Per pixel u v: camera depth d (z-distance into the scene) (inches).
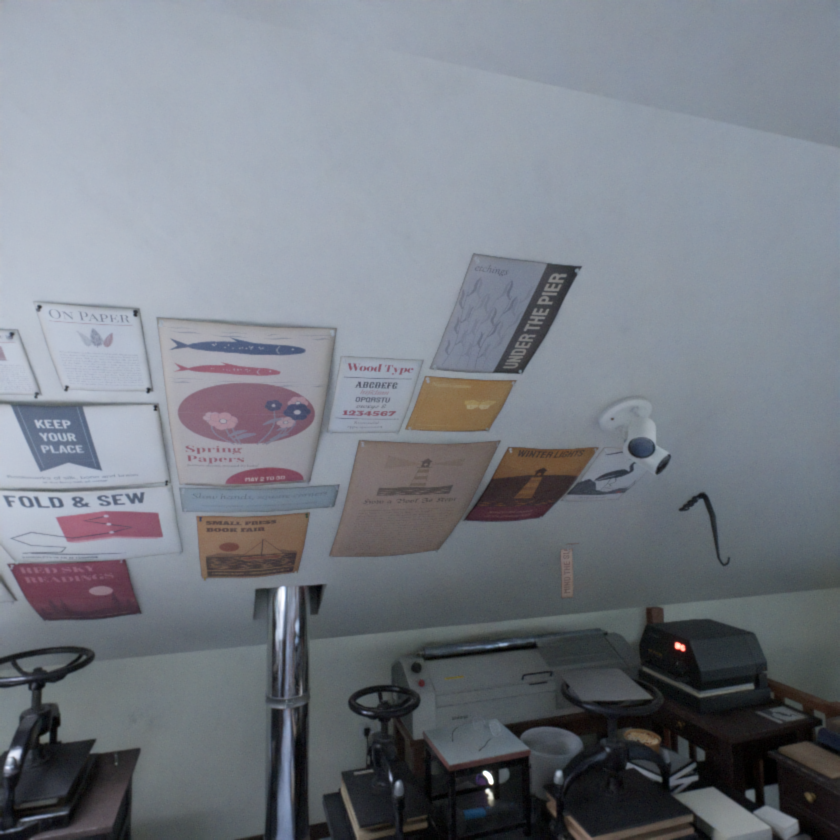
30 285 43.90
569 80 38.59
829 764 83.68
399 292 50.85
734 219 51.10
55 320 46.62
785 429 83.69
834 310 63.85
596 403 69.86
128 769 87.54
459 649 116.43
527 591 119.25
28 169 37.33
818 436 87.33
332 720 118.97
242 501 72.23
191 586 89.51
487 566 104.64
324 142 39.36
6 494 62.96
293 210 42.90
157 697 109.60
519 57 36.38
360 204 43.49
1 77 33.15
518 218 46.98
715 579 136.35
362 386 59.37
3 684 73.77
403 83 37.28
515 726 110.51
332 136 39.13
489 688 114.75
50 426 55.36
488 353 58.69
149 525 72.34
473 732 86.54
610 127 42.19
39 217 39.92
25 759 78.39
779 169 47.75
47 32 31.89
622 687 82.87
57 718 87.21
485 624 130.91
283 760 95.55
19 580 78.02
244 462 65.34
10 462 58.52
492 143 41.55
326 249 46.06
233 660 114.21
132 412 56.45
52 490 64.28
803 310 62.88
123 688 108.02
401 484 74.84
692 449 83.44
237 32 33.48
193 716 111.20
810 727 99.45
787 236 53.84
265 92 36.25
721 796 86.43
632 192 46.96
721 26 34.01
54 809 73.89
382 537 85.93
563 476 81.81
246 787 112.97
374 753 84.06
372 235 45.79
